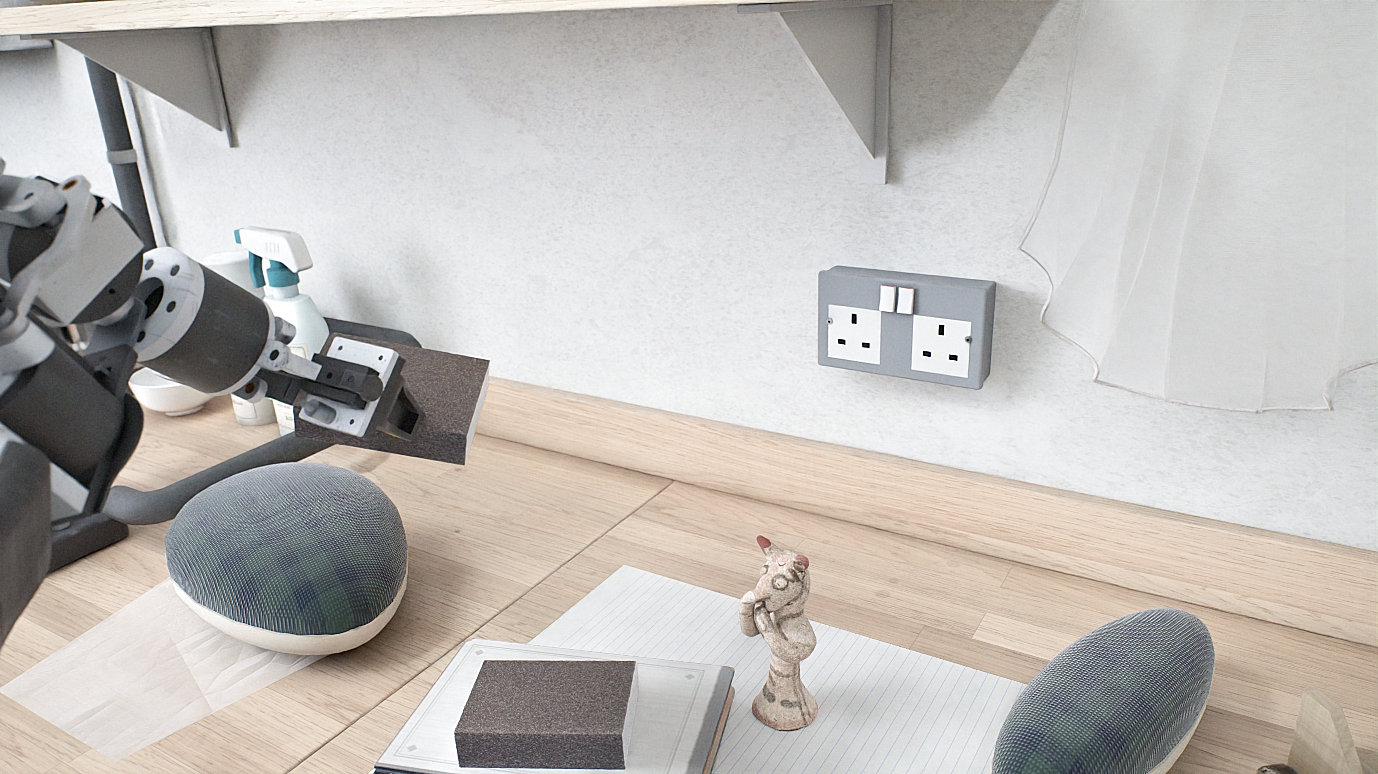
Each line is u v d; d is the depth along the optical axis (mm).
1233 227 660
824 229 874
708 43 874
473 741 588
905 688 709
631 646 769
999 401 842
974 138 781
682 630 786
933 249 828
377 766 601
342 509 809
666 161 936
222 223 1333
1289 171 623
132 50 1145
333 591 734
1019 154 767
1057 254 718
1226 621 768
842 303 850
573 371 1088
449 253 1128
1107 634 644
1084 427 812
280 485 837
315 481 846
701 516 960
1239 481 762
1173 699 593
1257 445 747
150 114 1337
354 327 1202
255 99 1214
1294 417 727
